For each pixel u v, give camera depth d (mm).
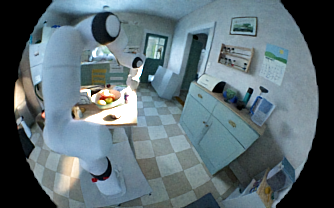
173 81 2260
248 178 543
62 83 90
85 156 124
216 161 801
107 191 188
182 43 2218
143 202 477
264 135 553
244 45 725
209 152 935
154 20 2273
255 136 443
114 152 429
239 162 788
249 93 696
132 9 1633
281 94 385
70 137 111
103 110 580
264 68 548
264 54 502
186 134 1488
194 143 1262
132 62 495
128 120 559
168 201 525
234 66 957
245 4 382
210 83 1093
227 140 720
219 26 1003
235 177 725
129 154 450
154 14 2052
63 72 87
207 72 1490
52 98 74
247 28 575
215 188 641
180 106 2344
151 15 2126
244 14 503
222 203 425
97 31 122
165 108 2133
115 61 2224
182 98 2816
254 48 604
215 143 867
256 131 440
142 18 2109
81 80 2009
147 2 1304
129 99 704
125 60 497
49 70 58
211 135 941
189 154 1133
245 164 688
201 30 1476
